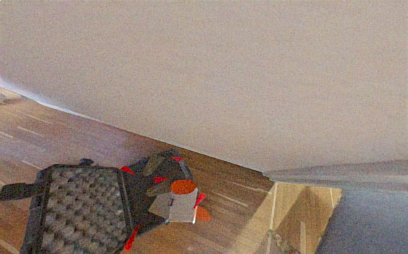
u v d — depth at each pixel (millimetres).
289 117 189
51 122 1020
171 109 306
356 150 216
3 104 1165
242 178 733
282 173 538
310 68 113
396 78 100
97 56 199
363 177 254
